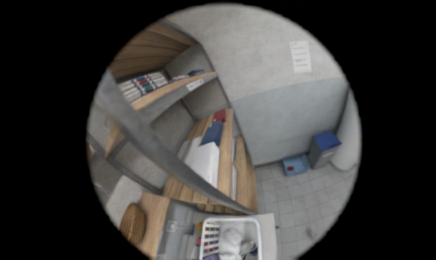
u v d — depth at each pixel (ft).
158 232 0.626
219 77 2.431
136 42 0.557
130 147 1.220
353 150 1.713
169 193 1.443
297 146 4.021
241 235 1.327
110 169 0.803
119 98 0.237
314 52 1.344
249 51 1.831
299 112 2.836
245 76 2.343
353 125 1.514
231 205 1.044
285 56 1.724
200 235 1.555
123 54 0.566
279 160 4.845
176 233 1.414
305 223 2.261
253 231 1.310
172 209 1.636
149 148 0.362
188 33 1.047
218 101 2.974
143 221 0.672
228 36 1.591
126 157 1.112
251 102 2.889
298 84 2.187
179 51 1.681
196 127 2.989
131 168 1.153
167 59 1.736
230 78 2.429
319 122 2.919
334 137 2.497
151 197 1.023
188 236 1.569
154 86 0.648
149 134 0.375
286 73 2.058
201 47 1.725
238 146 3.374
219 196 0.842
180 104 2.860
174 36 0.966
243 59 2.009
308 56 1.500
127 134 0.297
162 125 2.049
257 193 4.332
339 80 1.544
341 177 2.439
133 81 0.465
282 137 3.743
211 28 1.439
